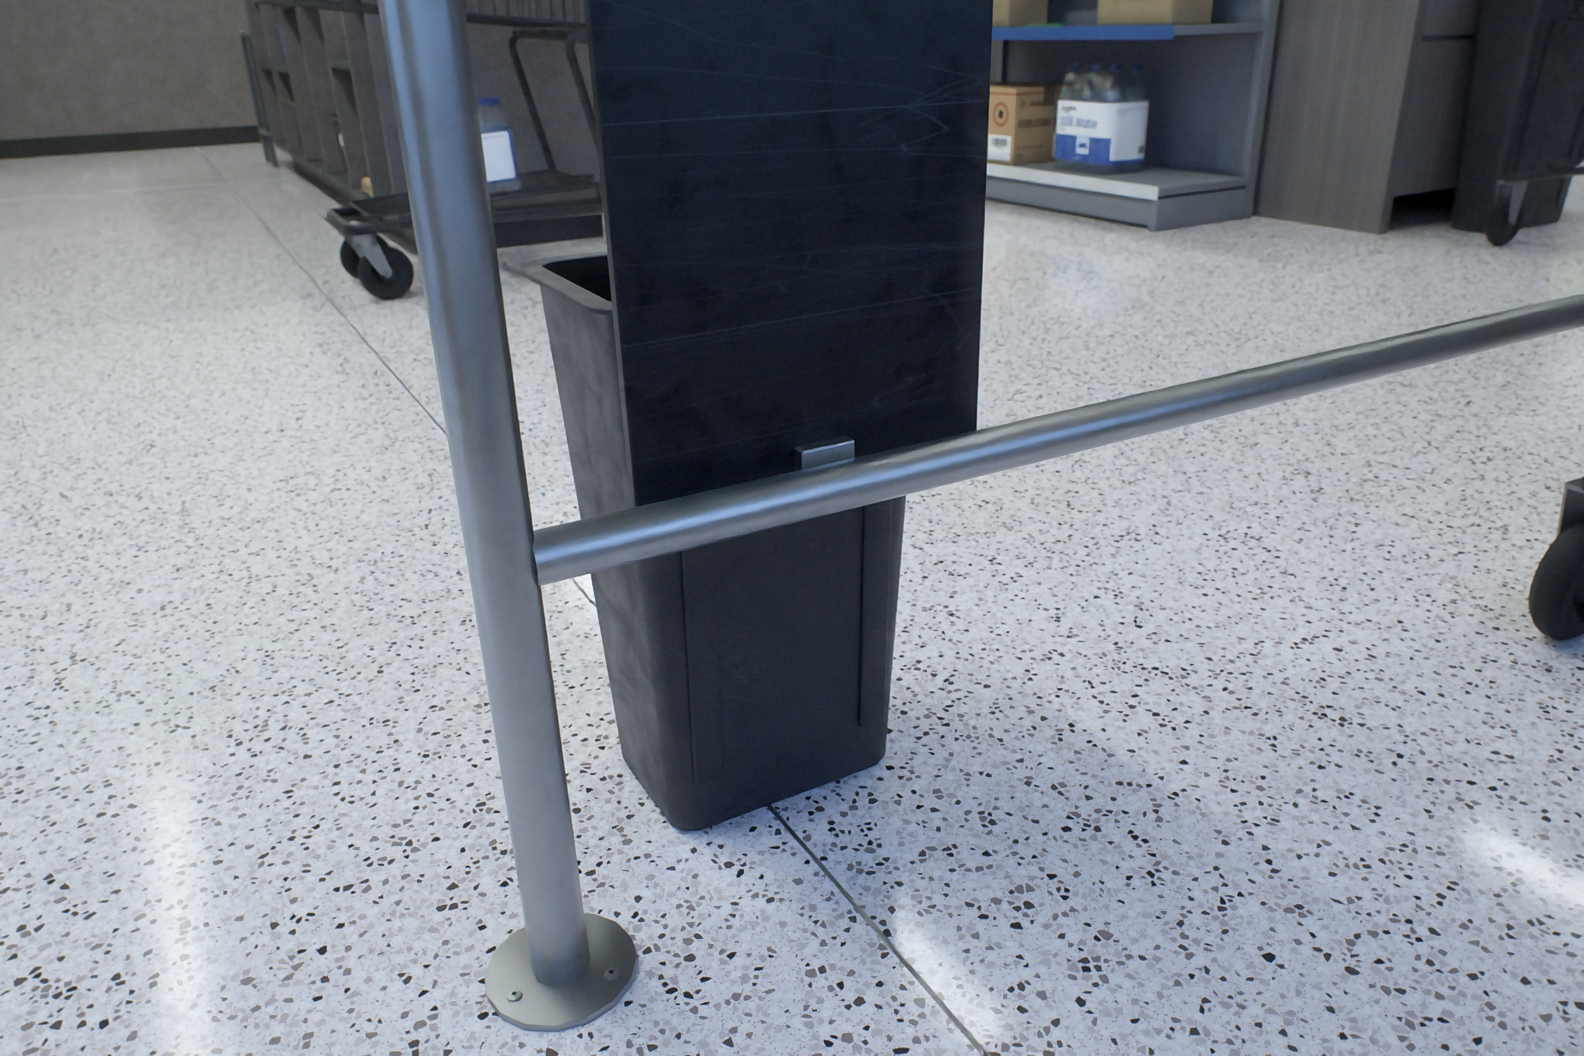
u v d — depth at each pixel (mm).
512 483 605
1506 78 2951
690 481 707
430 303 563
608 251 638
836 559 845
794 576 831
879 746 948
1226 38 3352
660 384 674
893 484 735
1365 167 3119
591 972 749
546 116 3195
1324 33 3138
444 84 521
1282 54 3264
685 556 773
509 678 645
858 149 686
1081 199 3502
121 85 6343
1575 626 1098
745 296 682
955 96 706
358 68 3227
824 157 676
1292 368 905
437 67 517
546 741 670
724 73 629
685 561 774
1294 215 3345
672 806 876
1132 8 3275
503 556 615
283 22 4299
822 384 730
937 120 706
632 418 673
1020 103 3720
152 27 6322
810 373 723
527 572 628
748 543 799
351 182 3672
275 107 5362
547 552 633
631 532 655
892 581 883
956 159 722
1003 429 781
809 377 724
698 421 695
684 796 866
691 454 701
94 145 6373
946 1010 720
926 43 684
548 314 813
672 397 681
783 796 913
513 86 3125
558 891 710
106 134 6383
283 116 4892
